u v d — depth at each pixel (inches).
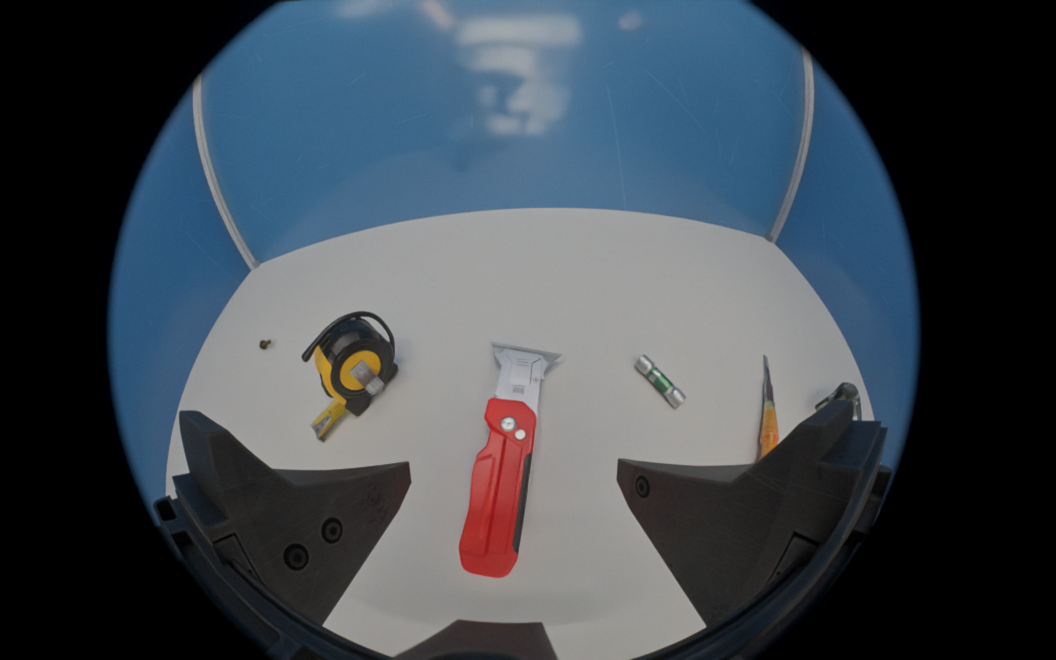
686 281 10.82
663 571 3.74
